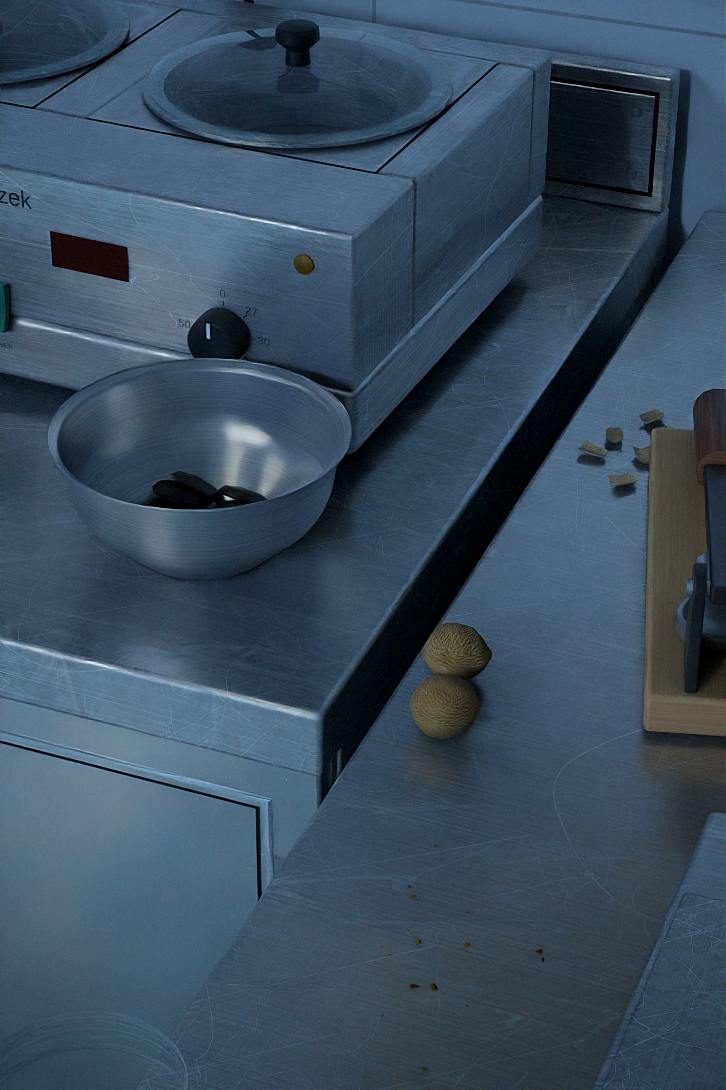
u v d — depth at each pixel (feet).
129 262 4.345
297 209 4.204
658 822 3.537
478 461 4.429
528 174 4.900
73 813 4.156
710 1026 3.009
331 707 3.797
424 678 3.843
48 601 4.026
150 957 4.270
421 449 4.466
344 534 4.211
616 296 5.092
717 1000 3.048
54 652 3.907
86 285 4.414
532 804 3.571
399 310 4.393
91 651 3.903
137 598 4.036
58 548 4.167
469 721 3.663
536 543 4.189
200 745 3.888
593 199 5.407
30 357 4.561
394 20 5.495
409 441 4.491
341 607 4.016
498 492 4.500
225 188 4.279
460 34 5.451
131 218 4.293
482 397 4.637
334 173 4.337
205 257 4.266
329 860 3.459
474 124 4.543
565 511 4.281
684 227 5.488
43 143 4.448
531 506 4.295
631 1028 3.005
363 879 3.424
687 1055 2.965
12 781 4.173
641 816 3.548
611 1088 2.917
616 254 5.185
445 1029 3.167
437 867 3.447
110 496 4.209
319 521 4.248
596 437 4.507
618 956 3.289
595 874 3.436
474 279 4.740
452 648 3.778
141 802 4.080
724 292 5.031
